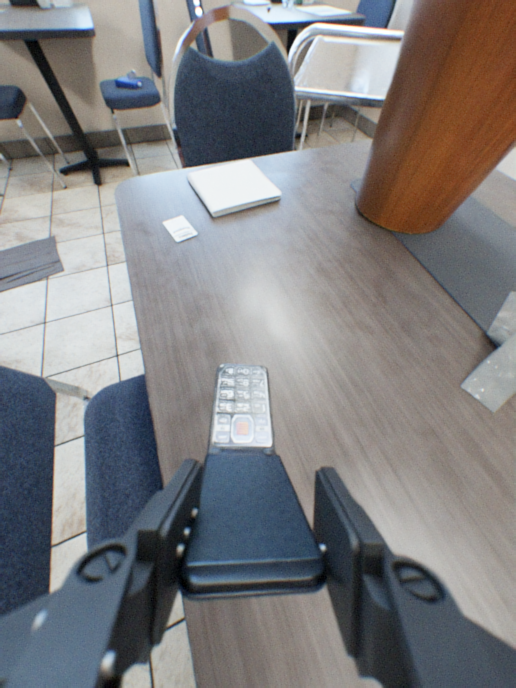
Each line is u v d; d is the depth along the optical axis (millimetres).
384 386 278
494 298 349
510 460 242
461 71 253
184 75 606
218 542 78
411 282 365
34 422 410
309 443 245
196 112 659
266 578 67
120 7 1609
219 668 169
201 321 319
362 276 369
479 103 264
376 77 897
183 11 1713
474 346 309
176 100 636
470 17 229
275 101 712
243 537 81
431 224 404
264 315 326
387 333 316
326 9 1627
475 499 224
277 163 544
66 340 1144
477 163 315
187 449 239
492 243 413
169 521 61
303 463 236
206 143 716
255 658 172
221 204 435
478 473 235
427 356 300
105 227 1582
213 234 411
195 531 82
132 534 64
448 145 301
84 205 1700
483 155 306
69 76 1762
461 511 219
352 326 321
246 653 173
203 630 178
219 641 176
